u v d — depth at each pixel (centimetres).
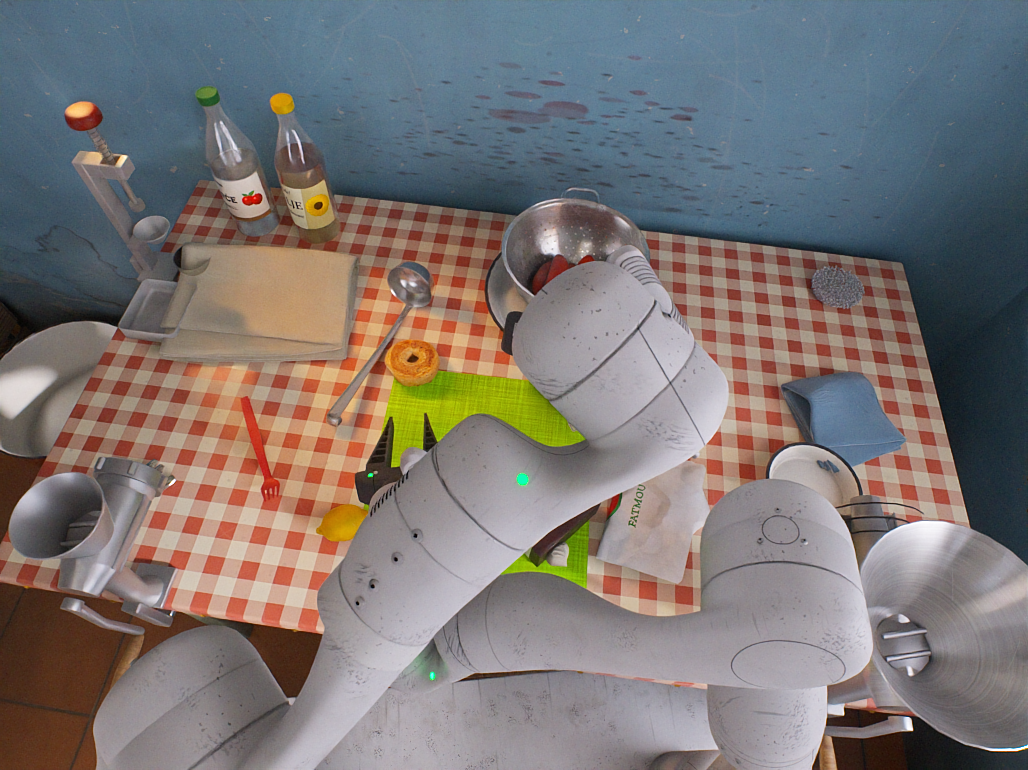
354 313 109.9
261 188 110.9
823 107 100.4
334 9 97.2
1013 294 129.3
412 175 123.9
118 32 105.0
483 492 28.4
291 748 30.4
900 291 116.6
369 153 120.5
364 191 129.1
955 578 63.5
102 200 97.9
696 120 105.6
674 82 100.3
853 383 101.3
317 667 30.9
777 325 111.5
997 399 131.3
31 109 121.3
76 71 112.6
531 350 28.0
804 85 97.8
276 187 131.2
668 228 126.9
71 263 163.5
